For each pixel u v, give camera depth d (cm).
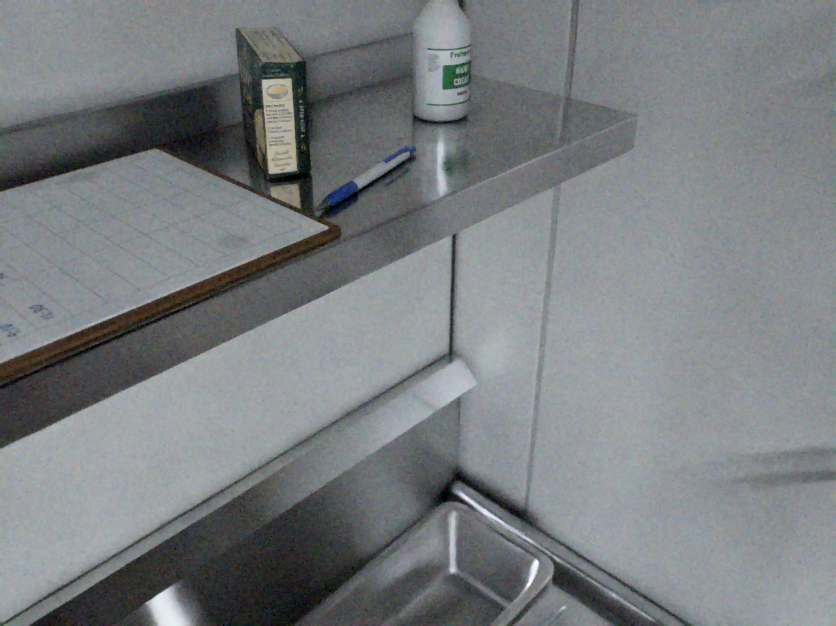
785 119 71.6
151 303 45.5
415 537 102.4
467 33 70.3
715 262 81.6
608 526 107.0
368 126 72.5
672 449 94.6
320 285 52.9
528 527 116.2
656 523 100.8
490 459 119.3
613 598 106.5
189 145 68.2
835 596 86.6
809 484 83.7
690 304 85.5
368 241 54.8
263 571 98.9
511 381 109.6
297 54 59.6
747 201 76.9
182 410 83.6
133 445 80.6
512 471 116.7
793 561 88.7
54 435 73.6
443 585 108.1
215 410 86.9
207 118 70.8
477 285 107.2
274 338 89.4
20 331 42.6
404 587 103.5
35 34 59.9
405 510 117.9
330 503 103.8
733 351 84.0
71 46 62.1
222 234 52.6
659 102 79.3
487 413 115.8
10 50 59.1
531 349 104.6
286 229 53.2
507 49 89.6
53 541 77.8
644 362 92.6
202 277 47.7
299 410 96.9
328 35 79.6
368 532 112.8
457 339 114.3
